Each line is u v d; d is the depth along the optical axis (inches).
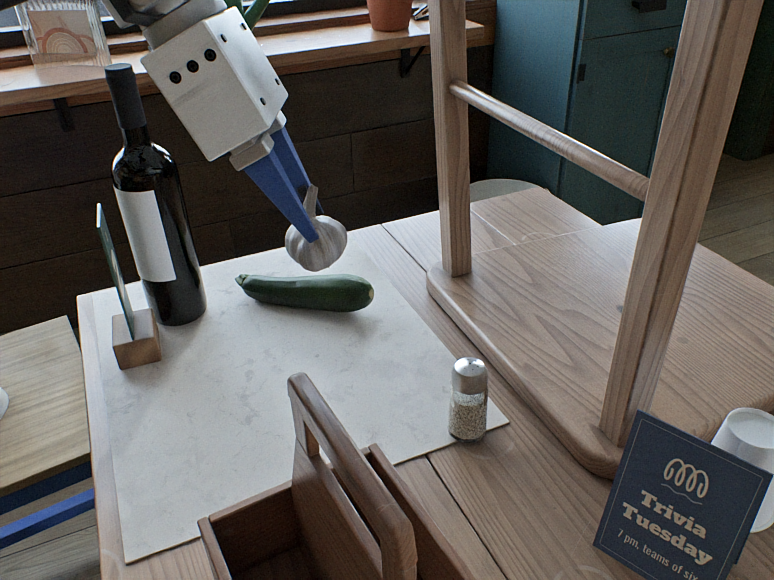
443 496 24.57
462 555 22.48
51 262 78.82
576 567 21.97
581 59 74.06
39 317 81.63
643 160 86.67
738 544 19.14
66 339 45.26
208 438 27.29
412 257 39.46
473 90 28.29
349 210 92.50
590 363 28.97
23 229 75.64
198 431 27.64
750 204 107.93
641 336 21.58
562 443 26.39
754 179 115.92
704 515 19.63
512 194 46.12
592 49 74.00
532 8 78.71
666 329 21.68
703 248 36.95
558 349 29.85
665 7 73.57
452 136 31.08
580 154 22.34
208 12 18.57
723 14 15.37
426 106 89.24
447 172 31.97
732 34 15.77
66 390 40.83
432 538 19.34
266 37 74.71
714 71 16.20
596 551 22.44
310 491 18.23
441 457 26.16
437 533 19.35
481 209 44.32
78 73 64.09
